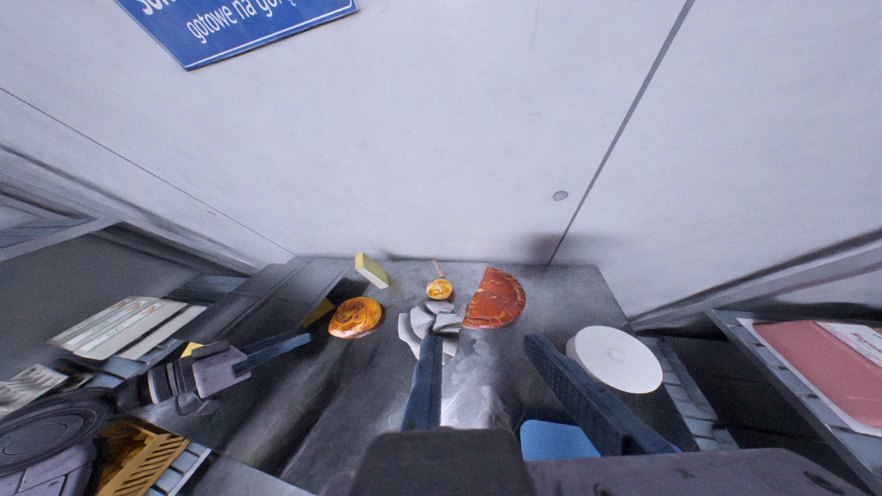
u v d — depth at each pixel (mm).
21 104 346
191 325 482
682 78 197
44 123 377
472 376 355
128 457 737
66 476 189
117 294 825
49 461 184
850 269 316
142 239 879
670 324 873
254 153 365
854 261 313
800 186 272
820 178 259
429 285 508
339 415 336
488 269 538
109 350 589
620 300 719
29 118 372
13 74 299
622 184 310
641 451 57
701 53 181
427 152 311
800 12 156
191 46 232
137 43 240
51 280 701
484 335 413
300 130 310
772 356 417
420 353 109
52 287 703
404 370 380
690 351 728
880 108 195
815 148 232
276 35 212
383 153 324
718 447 593
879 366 321
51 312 703
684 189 301
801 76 185
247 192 476
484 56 205
